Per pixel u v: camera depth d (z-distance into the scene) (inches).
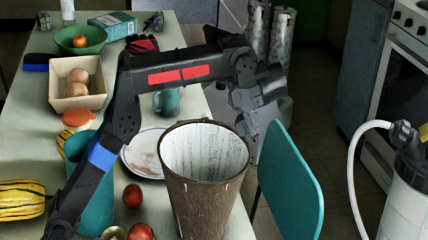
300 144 112.88
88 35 75.21
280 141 49.51
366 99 99.90
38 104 58.64
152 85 30.89
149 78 30.65
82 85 59.17
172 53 31.50
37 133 53.14
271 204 50.80
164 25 86.51
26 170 47.33
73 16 79.78
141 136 53.25
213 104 101.60
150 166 49.03
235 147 41.24
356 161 108.53
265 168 53.04
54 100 55.03
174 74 30.98
